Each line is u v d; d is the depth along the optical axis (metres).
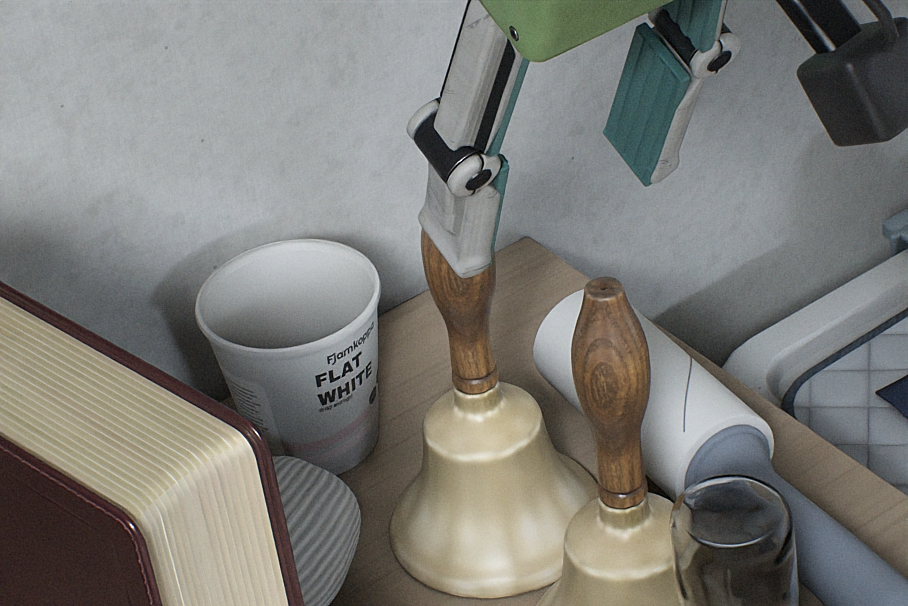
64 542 0.680
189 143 1.022
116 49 0.981
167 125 1.011
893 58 0.634
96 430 0.679
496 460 0.948
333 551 0.941
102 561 0.669
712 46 0.774
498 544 0.961
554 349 1.021
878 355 1.141
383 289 1.121
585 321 0.845
